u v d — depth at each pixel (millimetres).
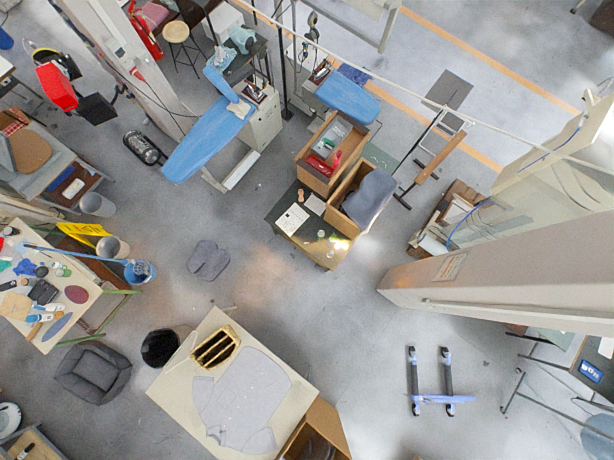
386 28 2066
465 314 2055
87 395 3142
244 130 3597
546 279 1107
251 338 2613
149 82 3020
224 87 2992
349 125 2597
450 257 2090
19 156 3003
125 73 2745
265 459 2398
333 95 3230
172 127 3699
